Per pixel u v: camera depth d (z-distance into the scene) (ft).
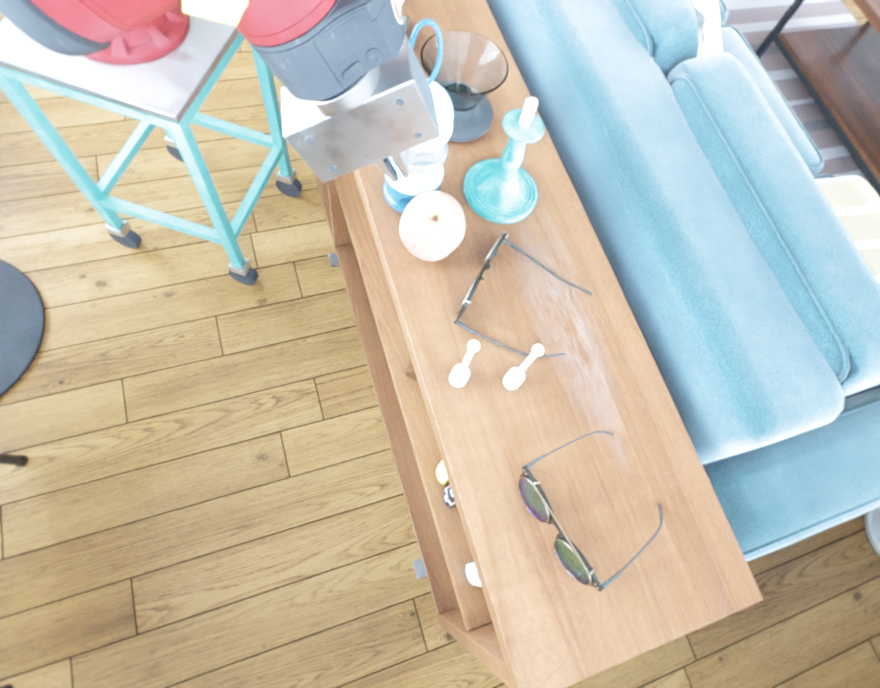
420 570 3.909
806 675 4.054
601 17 2.551
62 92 2.879
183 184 4.804
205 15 1.118
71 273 4.346
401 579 3.877
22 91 3.036
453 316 2.082
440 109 1.767
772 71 6.641
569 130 2.543
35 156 4.685
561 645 1.707
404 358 3.125
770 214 2.134
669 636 1.767
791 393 1.940
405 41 1.410
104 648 3.460
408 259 2.145
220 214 3.631
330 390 4.312
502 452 1.912
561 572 1.790
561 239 2.296
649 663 3.918
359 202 3.476
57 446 3.857
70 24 1.047
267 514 3.902
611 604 1.776
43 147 4.729
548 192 2.381
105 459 3.874
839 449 2.552
